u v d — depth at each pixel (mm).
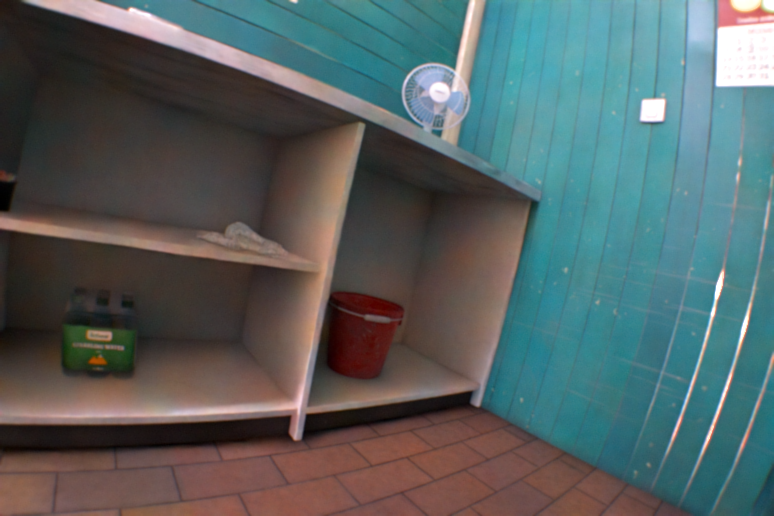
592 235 1258
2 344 774
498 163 1615
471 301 1622
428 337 1789
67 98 878
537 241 1431
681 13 1016
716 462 839
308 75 1326
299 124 1065
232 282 1338
